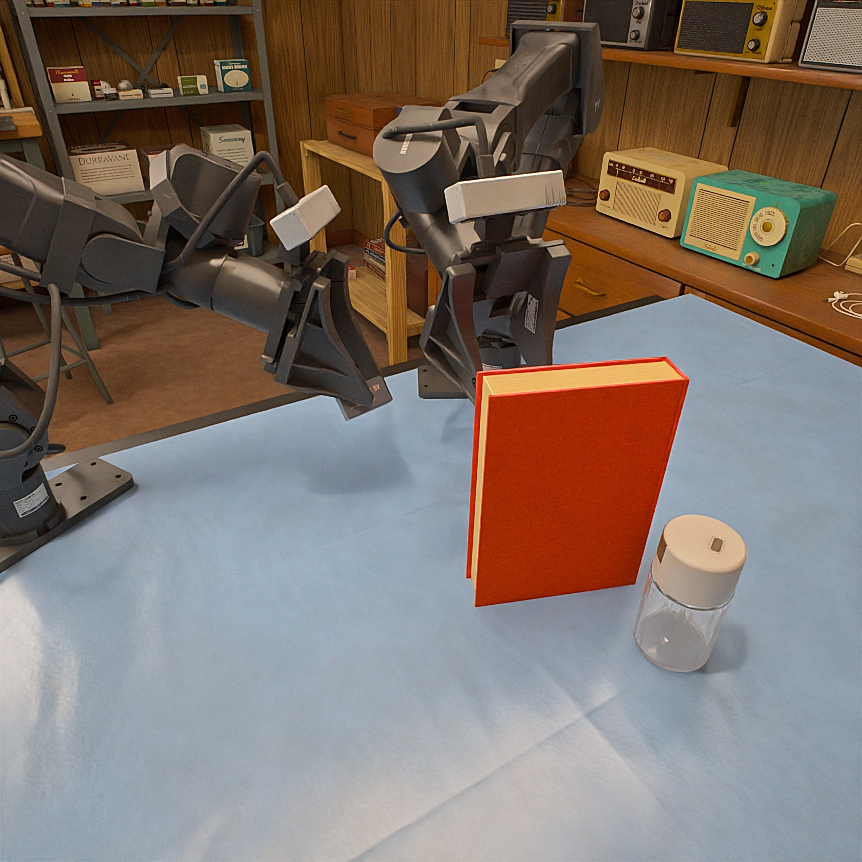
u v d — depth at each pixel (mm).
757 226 1336
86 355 2183
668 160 1582
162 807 402
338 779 419
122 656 493
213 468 688
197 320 2887
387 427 757
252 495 653
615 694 473
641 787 417
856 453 727
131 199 2742
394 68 2902
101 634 509
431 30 2595
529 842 389
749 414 792
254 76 3083
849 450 732
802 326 1210
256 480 673
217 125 3100
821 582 566
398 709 461
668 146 1838
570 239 1671
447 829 394
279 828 393
